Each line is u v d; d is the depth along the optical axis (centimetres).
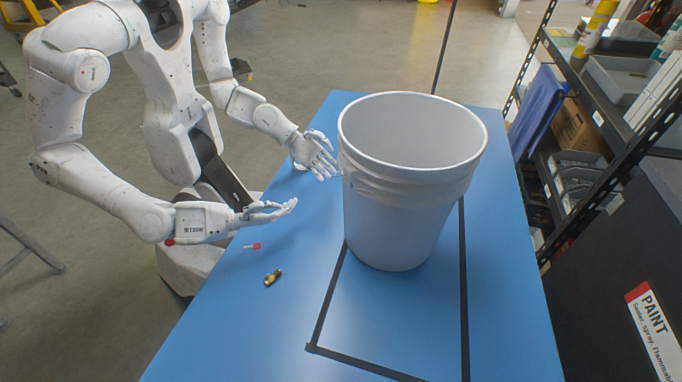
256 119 78.6
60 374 123.3
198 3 82.0
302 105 289.8
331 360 62.1
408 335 65.5
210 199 109.3
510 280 74.7
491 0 598.7
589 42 120.4
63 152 69.0
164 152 92.6
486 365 61.0
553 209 111.1
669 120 71.4
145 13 70.1
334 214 91.8
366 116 73.1
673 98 68.8
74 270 159.3
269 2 618.0
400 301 71.2
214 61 97.7
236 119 79.1
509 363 61.2
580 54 124.1
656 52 119.6
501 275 75.8
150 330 135.8
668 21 159.2
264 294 73.1
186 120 90.5
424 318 68.2
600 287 79.8
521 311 69.0
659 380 59.3
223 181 109.2
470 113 63.7
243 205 116.5
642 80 108.5
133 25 64.5
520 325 66.7
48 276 157.0
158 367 61.7
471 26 471.3
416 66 356.3
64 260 164.1
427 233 65.9
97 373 123.4
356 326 67.1
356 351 63.3
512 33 442.2
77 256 165.9
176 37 78.5
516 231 85.9
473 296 71.8
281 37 446.2
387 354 62.8
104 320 139.5
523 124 136.6
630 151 78.7
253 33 463.1
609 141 87.9
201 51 96.0
